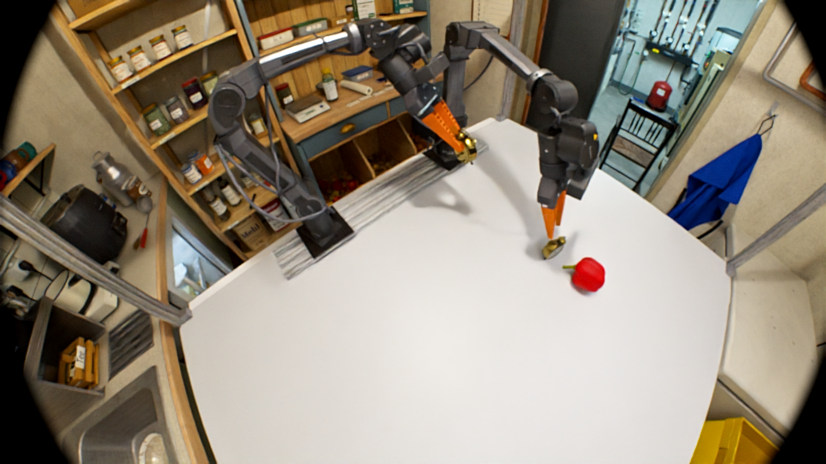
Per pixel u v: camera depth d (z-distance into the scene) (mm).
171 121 928
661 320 449
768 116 427
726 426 339
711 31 1943
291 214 1758
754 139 479
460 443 357
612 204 695
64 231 431
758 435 267
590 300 511
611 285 527
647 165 1665
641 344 424
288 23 1095
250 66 289
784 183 452
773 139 440
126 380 381
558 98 333
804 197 397
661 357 395
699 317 430
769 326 394
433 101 499
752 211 598
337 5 1200
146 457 343
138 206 773
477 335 490
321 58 1373
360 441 364
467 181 776
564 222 660
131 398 361
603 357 425
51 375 313
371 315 529
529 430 359
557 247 547
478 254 614
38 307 282
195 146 1138
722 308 427
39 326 249
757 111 454
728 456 274
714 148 653
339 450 351
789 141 392
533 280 559
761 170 517
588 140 326
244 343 479
